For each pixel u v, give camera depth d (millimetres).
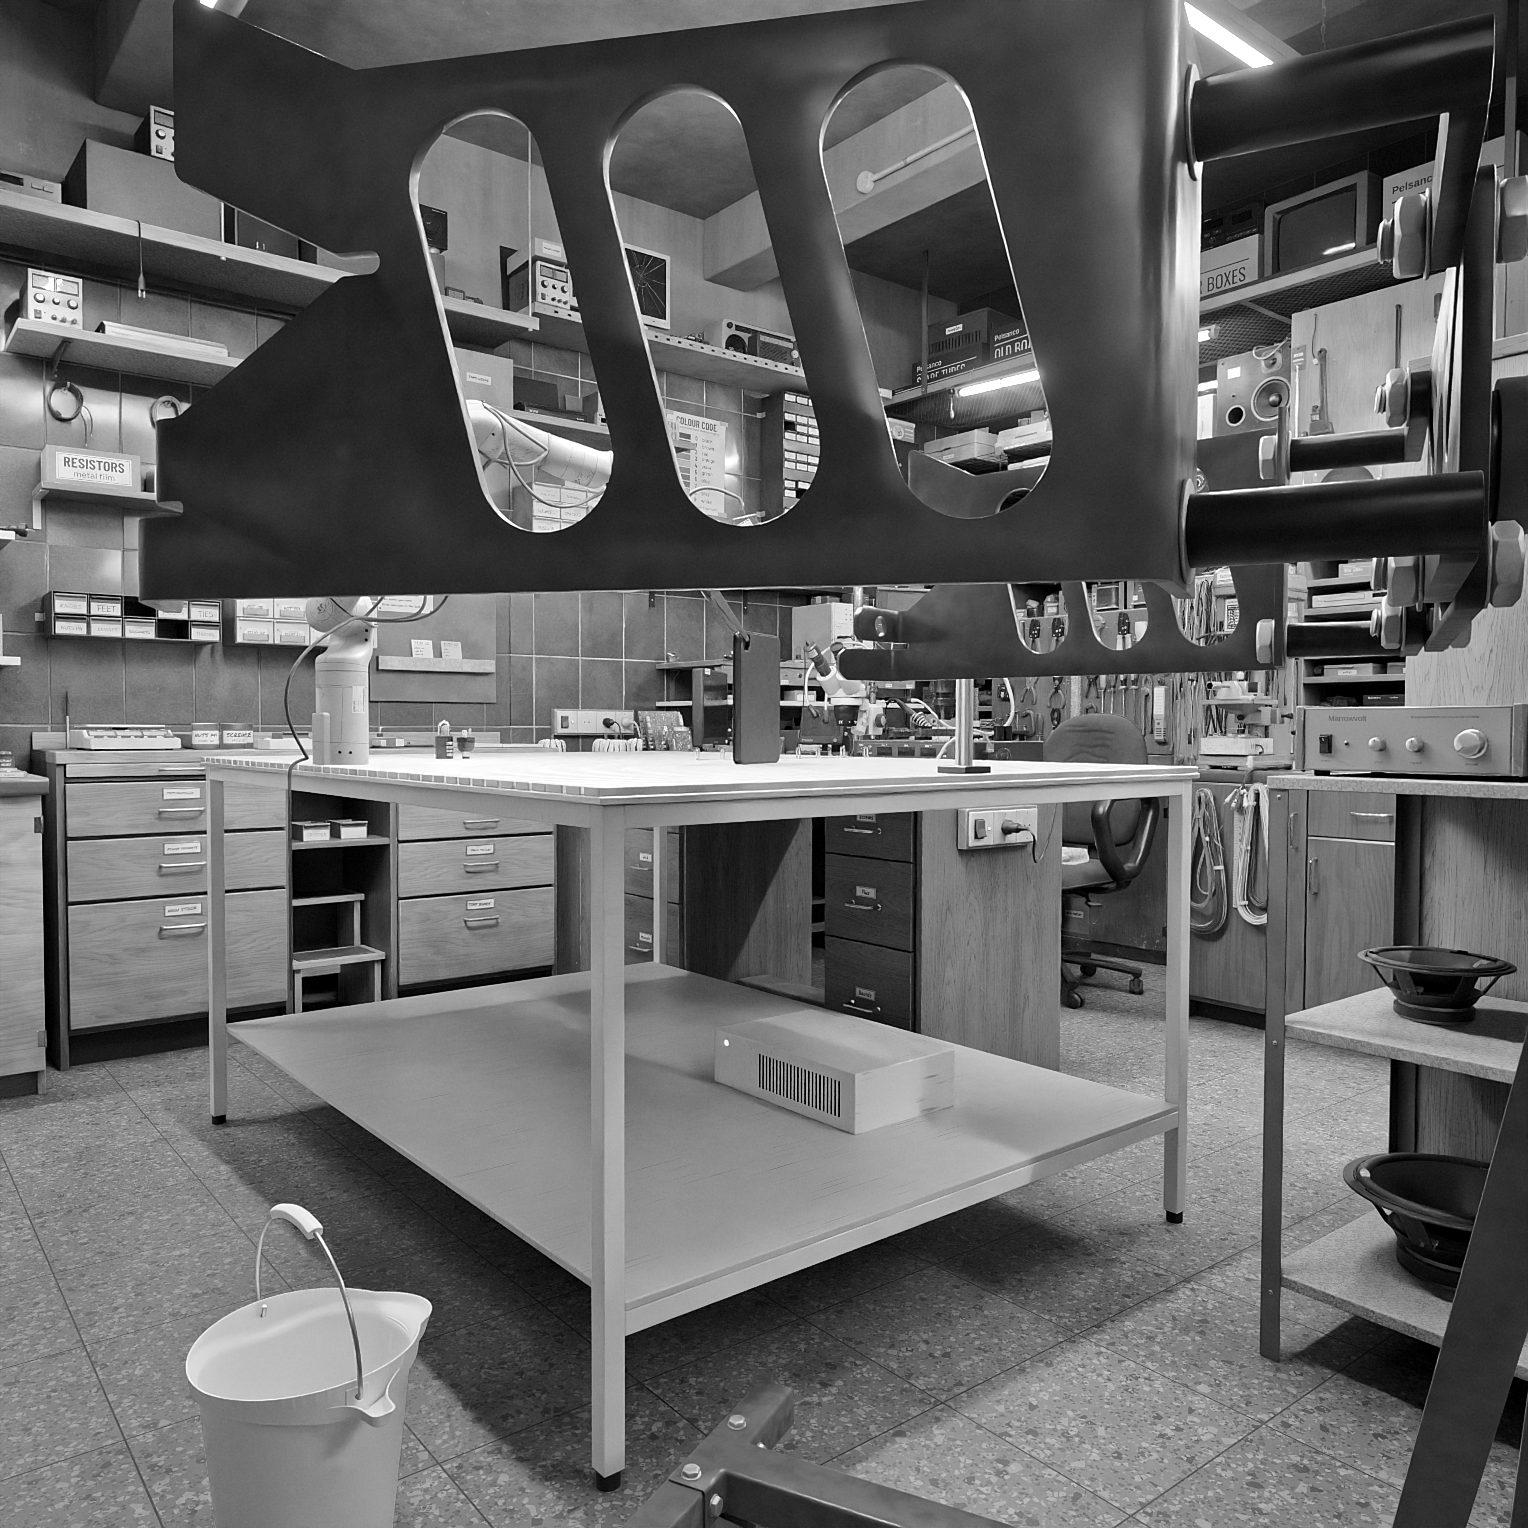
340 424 525
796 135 480
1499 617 1901
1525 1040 803
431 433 516
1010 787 1889
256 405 533
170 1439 1550
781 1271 1610
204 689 3815
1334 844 3446
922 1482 1466
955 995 2964
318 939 4049
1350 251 3867
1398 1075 2027
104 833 3233
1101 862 3955
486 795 1651
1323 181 4500
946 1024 2946
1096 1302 1927
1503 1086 1908
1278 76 461
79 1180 2433
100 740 3283
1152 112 452
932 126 3953
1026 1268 2048
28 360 3493
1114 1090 2310
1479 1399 921
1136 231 454
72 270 3556
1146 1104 2224
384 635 4160
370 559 524
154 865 3312
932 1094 2173
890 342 5662
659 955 3553
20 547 3493
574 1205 1747
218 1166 2513
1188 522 480
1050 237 460
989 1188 1882
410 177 515
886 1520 1199
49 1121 2796
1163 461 458
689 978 3332
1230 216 4340
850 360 478
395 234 517
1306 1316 1883
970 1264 2063
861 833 3035
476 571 514
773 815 1580
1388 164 4314
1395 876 2001
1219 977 3737
